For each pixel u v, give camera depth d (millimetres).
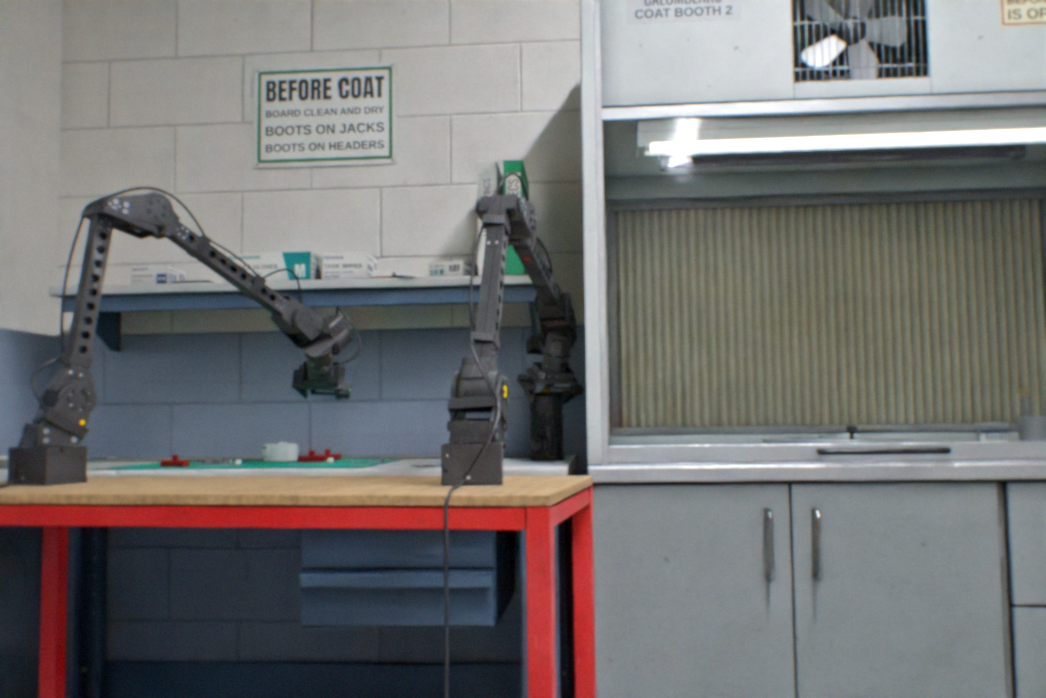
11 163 2618
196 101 2827
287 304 2096
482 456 1530
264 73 2809
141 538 2747
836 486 1913
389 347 2729
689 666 1911
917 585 1887
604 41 2071
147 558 2742
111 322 2736
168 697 2674
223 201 2799
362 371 2730
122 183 2828
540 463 2122
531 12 2765
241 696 2657
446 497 1325
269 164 2788
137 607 2734
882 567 1895
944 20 2016
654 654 1918
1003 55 2001
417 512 1353
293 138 2788
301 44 2814
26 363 2669
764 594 1909
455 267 2564
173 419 2765
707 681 1906
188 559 2732
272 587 2707
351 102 2781
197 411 2761
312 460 2289
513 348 2700
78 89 2860
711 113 2006
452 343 2715
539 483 1562
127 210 1818
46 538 1933
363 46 2798
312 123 2786
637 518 1940
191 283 2494
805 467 1906
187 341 2778
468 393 1583
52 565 1926
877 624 1888
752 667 1901
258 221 2786
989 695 1862
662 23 2064
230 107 2818
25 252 2674
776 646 1900
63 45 2874
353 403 2725
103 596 2686
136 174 2826
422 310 2728
